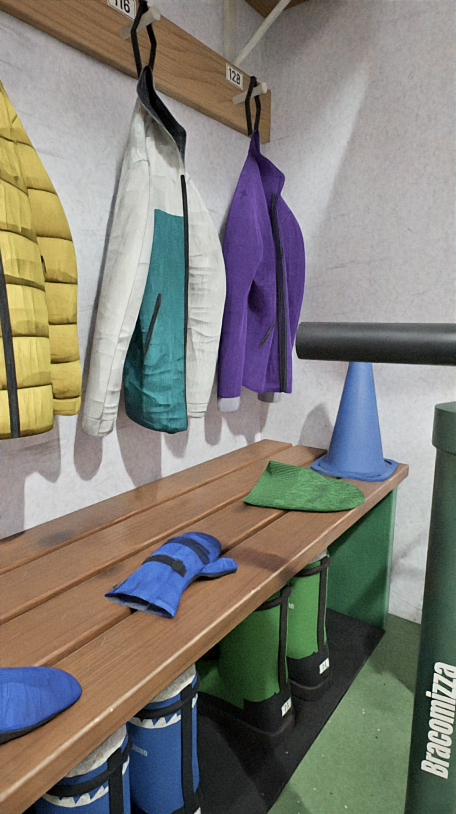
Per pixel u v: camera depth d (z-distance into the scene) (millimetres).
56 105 616
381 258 886
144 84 620
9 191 436
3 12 551
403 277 868
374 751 672
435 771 366
